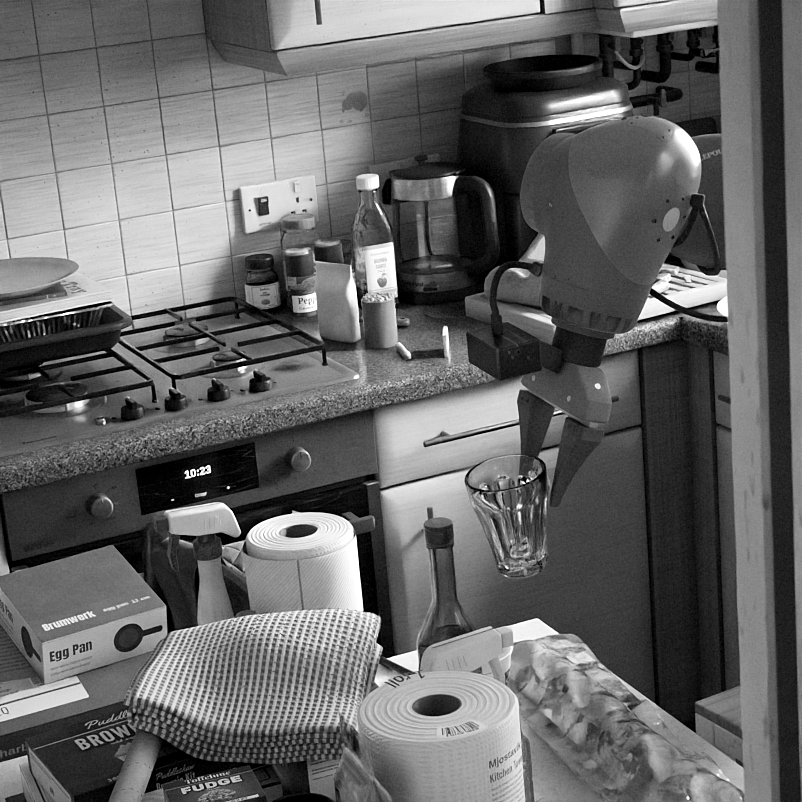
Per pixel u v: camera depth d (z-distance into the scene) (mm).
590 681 2191
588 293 1782
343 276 3197
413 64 3541
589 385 1802
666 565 3349
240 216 3460
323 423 2983
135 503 2875
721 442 3223
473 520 3150
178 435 2849
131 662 2398
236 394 2978
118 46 3288
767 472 463
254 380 2983
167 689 1939
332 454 3003
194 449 2868
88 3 3247
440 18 3200
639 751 2028
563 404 1822
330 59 3148
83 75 3273
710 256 1917
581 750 2151
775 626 475
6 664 2388
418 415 3057
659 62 3774
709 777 2070
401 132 3562
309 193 3495
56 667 2350
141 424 2873
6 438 2861
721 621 3352
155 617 2400
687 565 3370
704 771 2083
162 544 2767
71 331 3070
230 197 3443
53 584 2437
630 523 3293
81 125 3291
